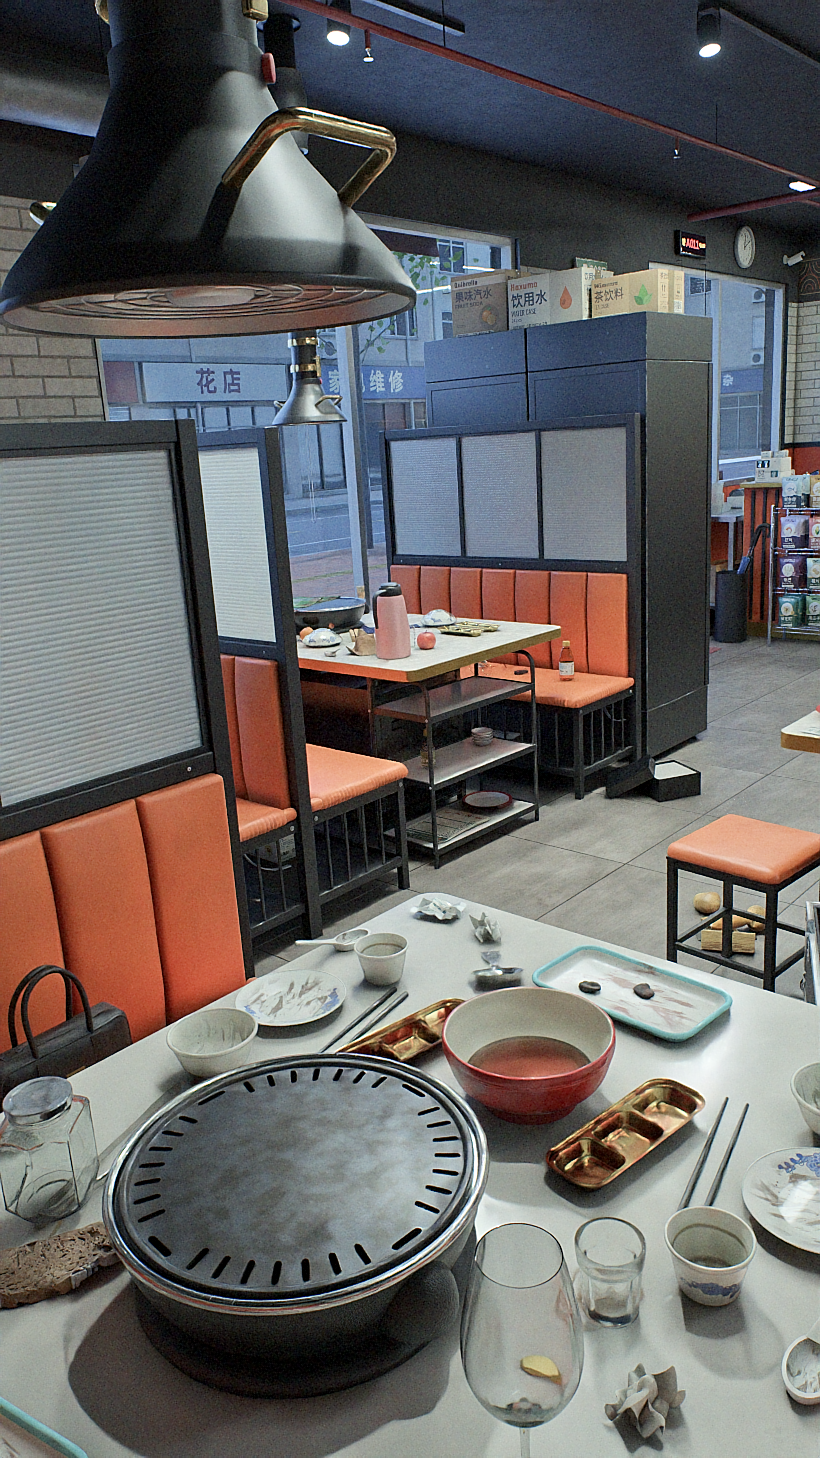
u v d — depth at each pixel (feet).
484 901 11.533
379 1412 2.721
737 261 26.697
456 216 18.743
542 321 15.802
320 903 10.966
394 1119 3.333
